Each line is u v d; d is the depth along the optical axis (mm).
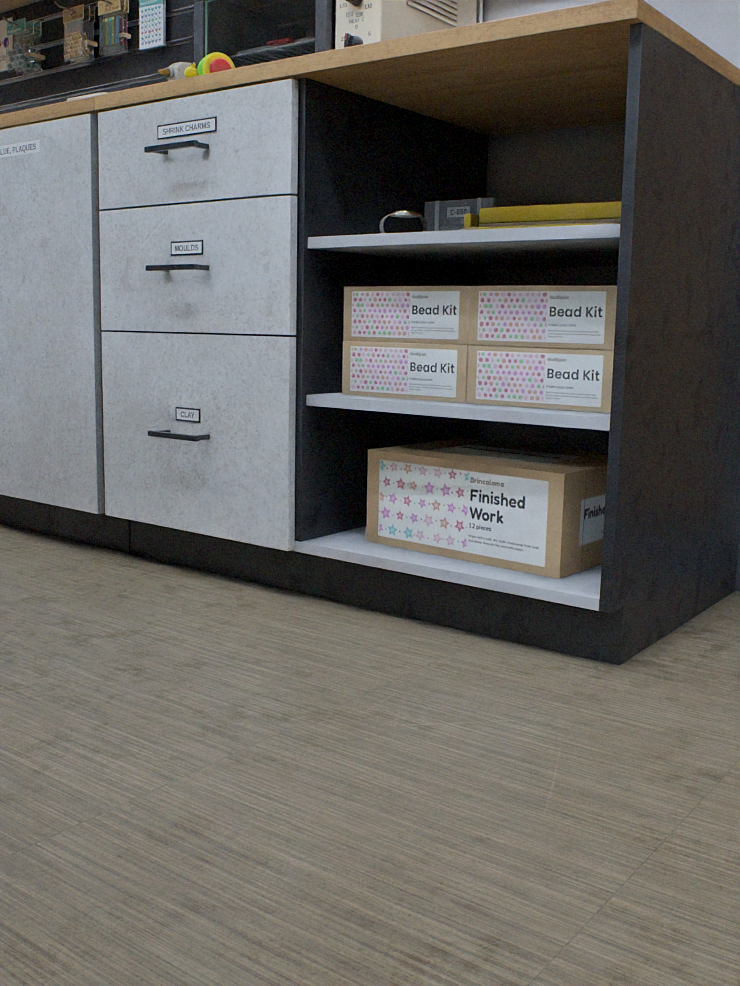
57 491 2093
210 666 1413
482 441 1878
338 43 1831
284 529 1719
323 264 1694
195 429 1821
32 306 2071
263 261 1676
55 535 2232
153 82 2633
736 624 1665
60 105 1944
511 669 1427
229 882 866
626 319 1332
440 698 1310
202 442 1814
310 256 1666
